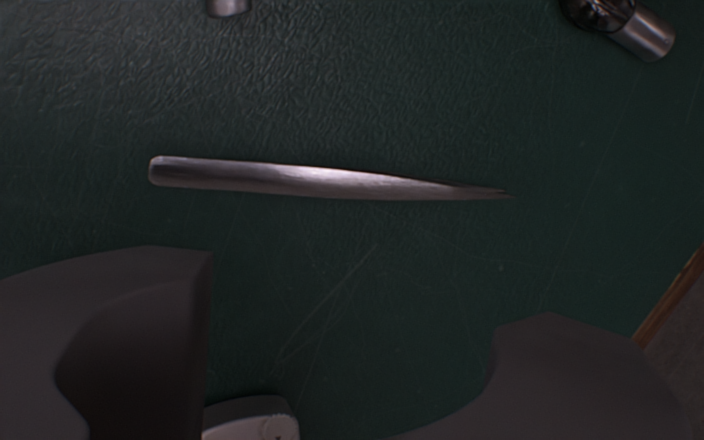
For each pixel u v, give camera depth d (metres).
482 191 0.323
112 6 0.285
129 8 0.287
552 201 0.345
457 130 0.327
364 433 0.347
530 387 0.112
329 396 0.339
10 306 0.115
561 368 0.122
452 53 0.320
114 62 0.290
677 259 0.367
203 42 0.296
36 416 0.092
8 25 0.278
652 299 0.369
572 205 0.348
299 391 0.335
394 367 0.344
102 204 0.300
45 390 0.097
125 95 0.293
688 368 1.343
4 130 0.285
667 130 0.351
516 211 0.342
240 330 0.323
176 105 0.298
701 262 0.371
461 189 0.321
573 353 0.131
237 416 0.311
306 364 0.334
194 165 0.302
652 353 1.318
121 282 0.132
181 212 0.307
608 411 0.109
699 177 0.361
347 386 0.340
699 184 0.362
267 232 0.317
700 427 1.379
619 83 0.341
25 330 0.109
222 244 0.314
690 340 1.332
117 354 0.126
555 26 0.328
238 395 0.329
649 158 0.352
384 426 0.349
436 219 0.334
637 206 0.356
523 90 0.331
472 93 0.326
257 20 0.299
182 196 0.306
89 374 0.118
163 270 0.143
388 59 0.314
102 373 0.123
